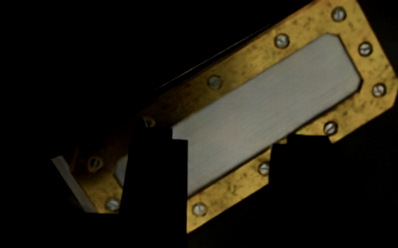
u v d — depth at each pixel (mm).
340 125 183
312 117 183
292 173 125
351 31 179
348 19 179
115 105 181
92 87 179
